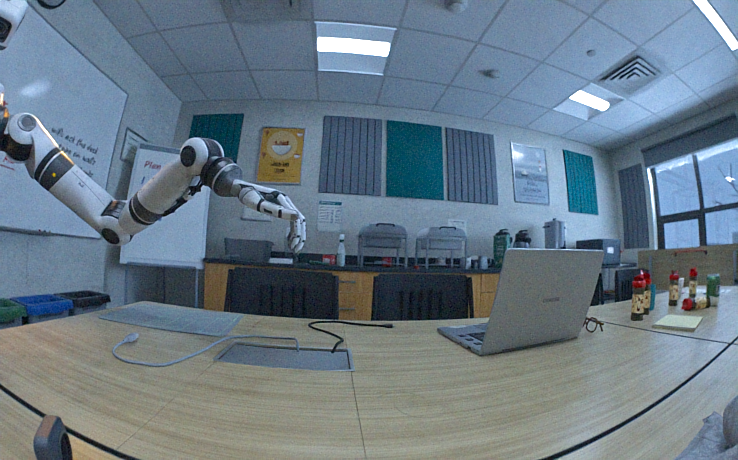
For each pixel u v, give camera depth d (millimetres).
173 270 2457
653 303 686
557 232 2520
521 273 482
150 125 2155
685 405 164
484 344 505
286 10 1536
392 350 568
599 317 729
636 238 2645
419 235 2445
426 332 717
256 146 2664
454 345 595
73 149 1271
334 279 1097
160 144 2369
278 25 1691
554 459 180
